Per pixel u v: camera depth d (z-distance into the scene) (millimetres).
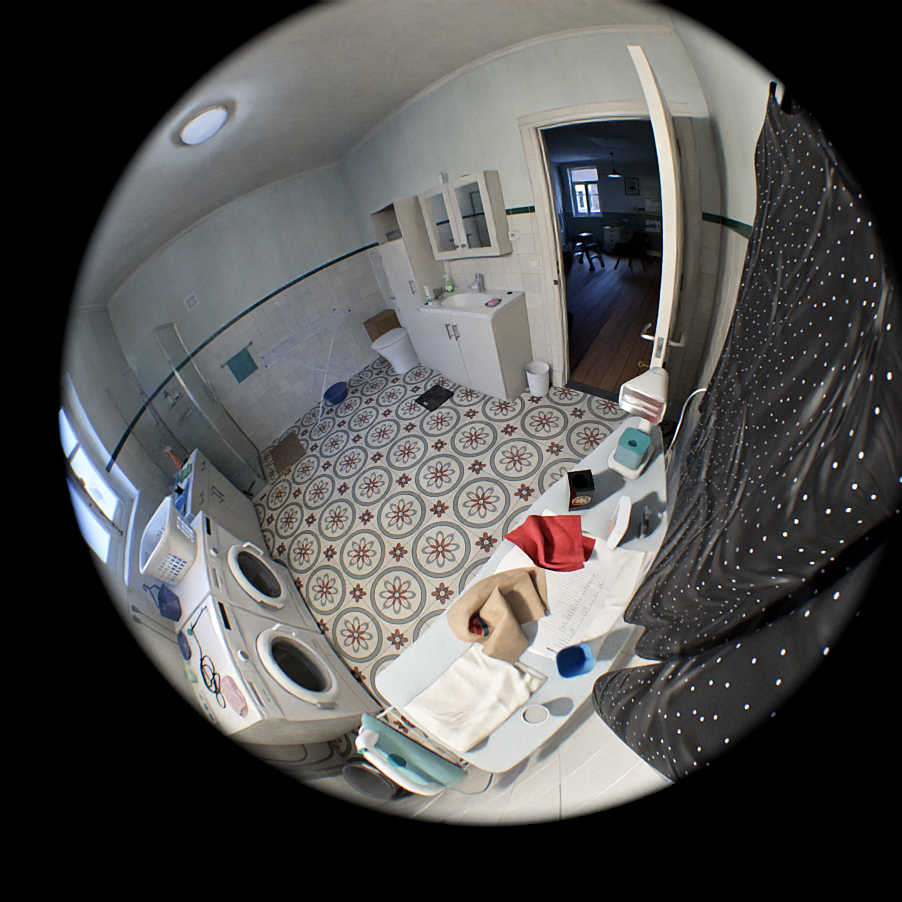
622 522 452
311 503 1777
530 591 457
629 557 471
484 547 1367
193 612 307
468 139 1279
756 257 160
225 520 1071
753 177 253
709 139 508
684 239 997
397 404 2586
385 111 1206
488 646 350
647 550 469
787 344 113
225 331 1792
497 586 447
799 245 73
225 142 436
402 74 721
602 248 6493
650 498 566
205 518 764
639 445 590
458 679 323
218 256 1442
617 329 2899
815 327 70
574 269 5139
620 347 2603
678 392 1579
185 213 739
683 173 749
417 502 1681
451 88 975
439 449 2024
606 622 373
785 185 60
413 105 1187
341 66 411
